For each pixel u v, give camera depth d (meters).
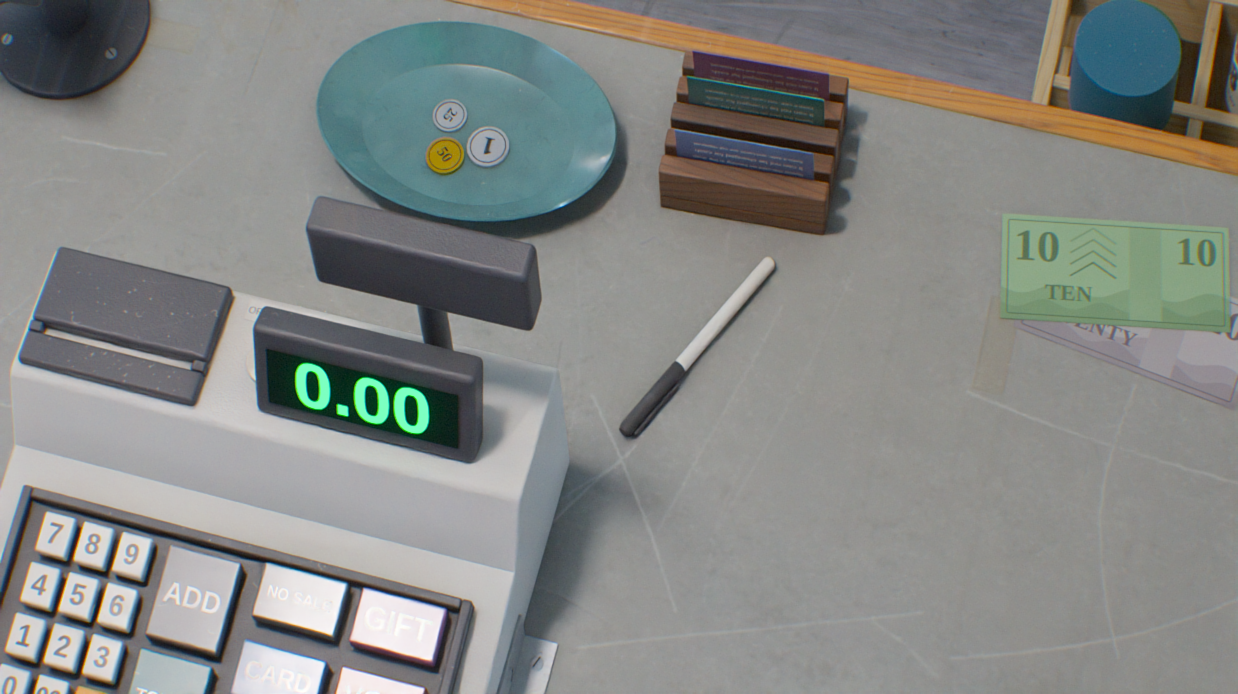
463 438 1.577
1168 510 1.674
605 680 1.642
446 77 1.832
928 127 1.805
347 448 1.598
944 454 1.698
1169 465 1.688
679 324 1.748
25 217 1.806
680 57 1.838
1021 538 1.671
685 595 1.664
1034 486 1.686
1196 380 1.713
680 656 1.646
